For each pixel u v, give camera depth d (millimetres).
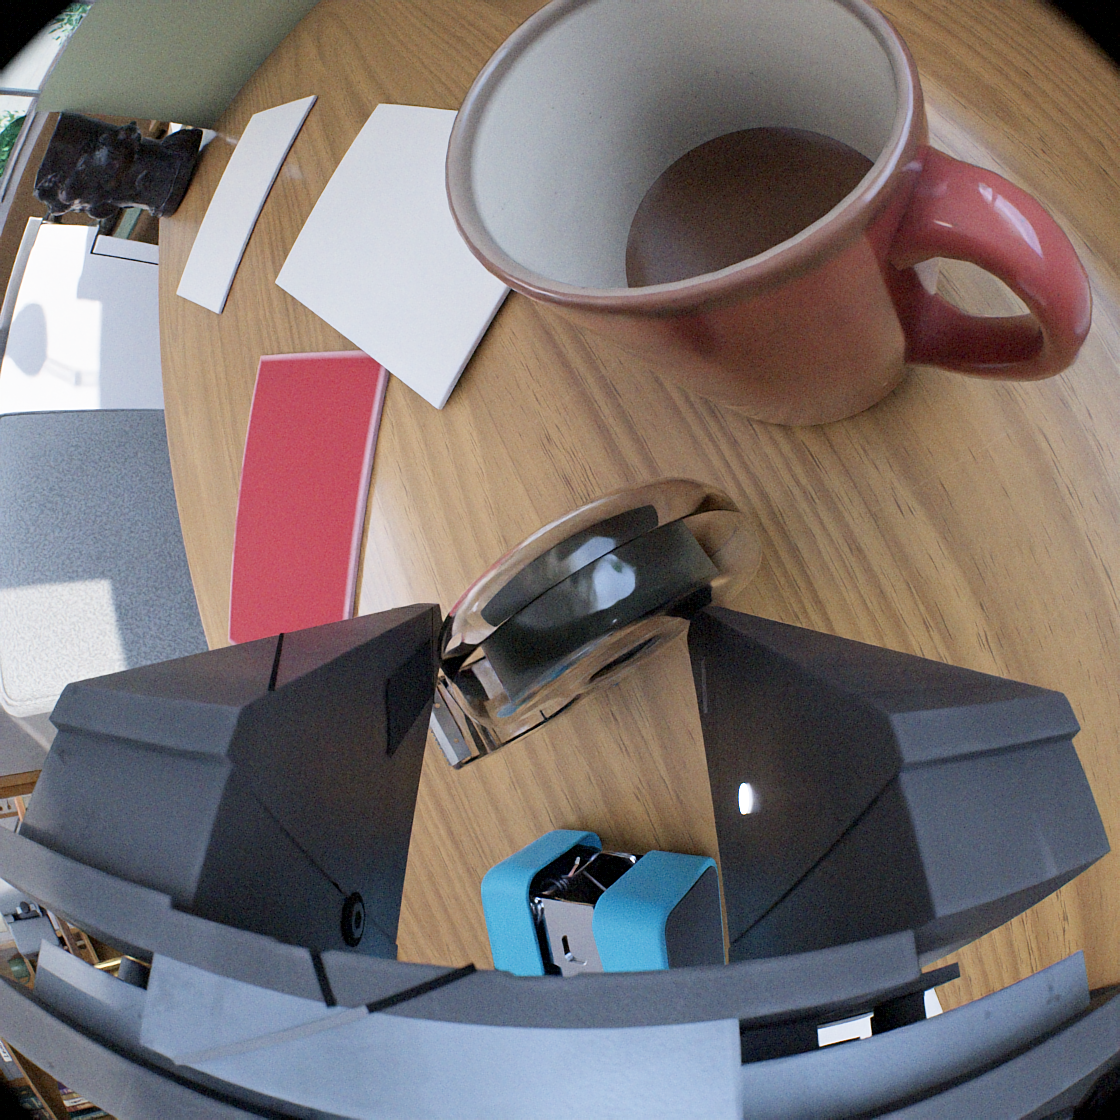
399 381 228
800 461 150
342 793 72
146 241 1591
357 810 77
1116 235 87
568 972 153
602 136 109
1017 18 77
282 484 273
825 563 148
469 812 220
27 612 445
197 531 341
